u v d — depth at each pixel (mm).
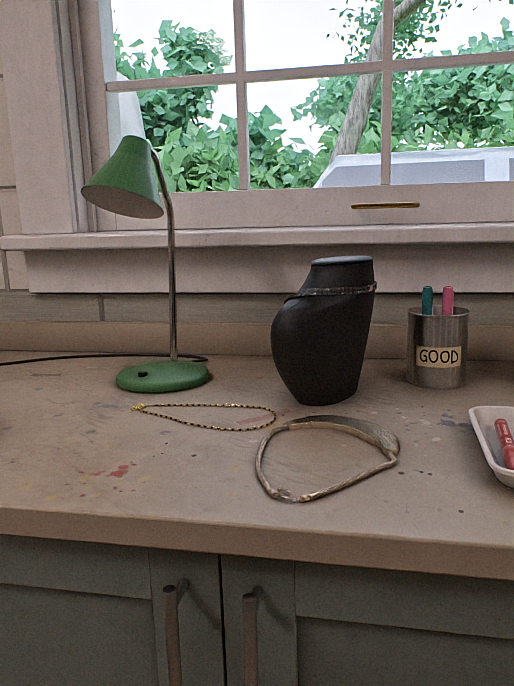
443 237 961
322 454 662
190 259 1104
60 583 604
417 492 569
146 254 1119
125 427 762
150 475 623
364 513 534
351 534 503
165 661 599
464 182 1041
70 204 1126
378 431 700
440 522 515
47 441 723
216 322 1116
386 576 529
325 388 805
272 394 876
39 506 565
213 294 1128
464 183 1041
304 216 1109
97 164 1167
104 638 618
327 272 779
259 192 1116
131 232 1105
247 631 519
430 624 531
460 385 883
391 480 595
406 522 517
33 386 952
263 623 565
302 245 1013
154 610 588
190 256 1103
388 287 1043
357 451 667
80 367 1059
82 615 617
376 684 565
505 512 528
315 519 526
